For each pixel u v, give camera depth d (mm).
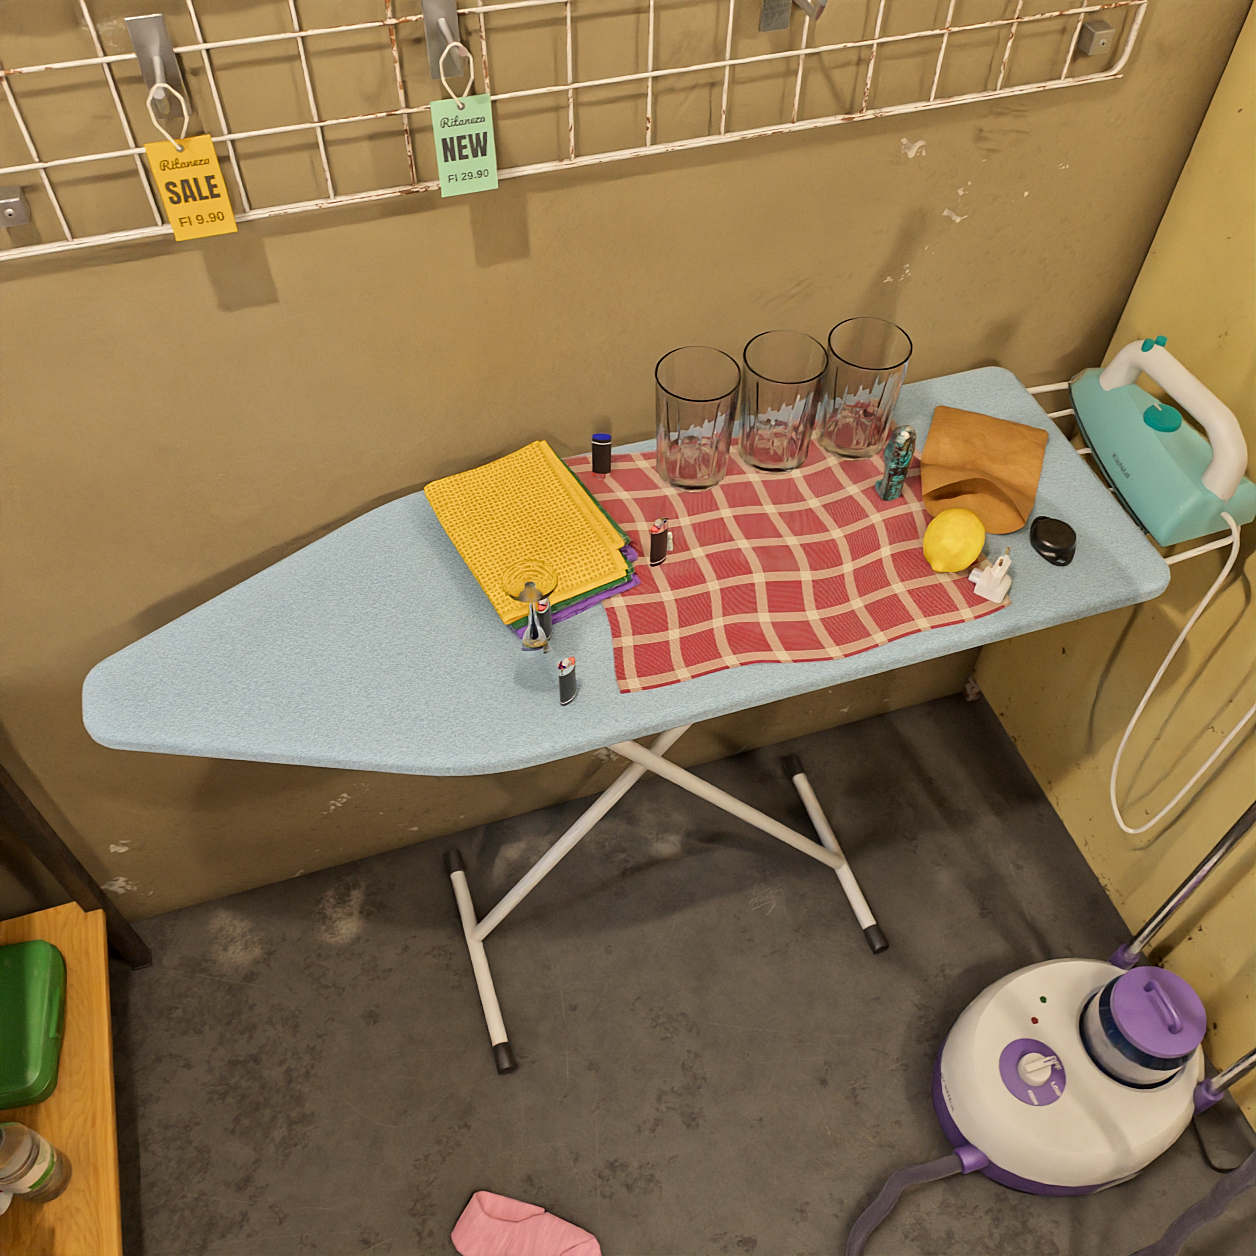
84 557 1285
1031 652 1934
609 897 1939
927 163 1236
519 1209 1636
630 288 1239
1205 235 1345
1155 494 1264
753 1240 1623
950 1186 1670
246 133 967
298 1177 1666
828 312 1355
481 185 1008
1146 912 1793
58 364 1096
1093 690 1786
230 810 1745
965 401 1398
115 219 1008
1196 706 1562
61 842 1567
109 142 958
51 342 1077
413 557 1233
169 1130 1703
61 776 1560
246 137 990
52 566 1280
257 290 1103
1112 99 1248
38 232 996
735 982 1852
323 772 1746
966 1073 1609
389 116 1015
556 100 1052
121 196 995
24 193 968
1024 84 1198
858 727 2154
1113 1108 1574
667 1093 1745
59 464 1182
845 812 2044
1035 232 1361
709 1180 1671
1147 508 1277
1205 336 1384
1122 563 1240
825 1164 1686
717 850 1995
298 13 928
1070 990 1674
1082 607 1208
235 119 976
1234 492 1229
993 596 1197
